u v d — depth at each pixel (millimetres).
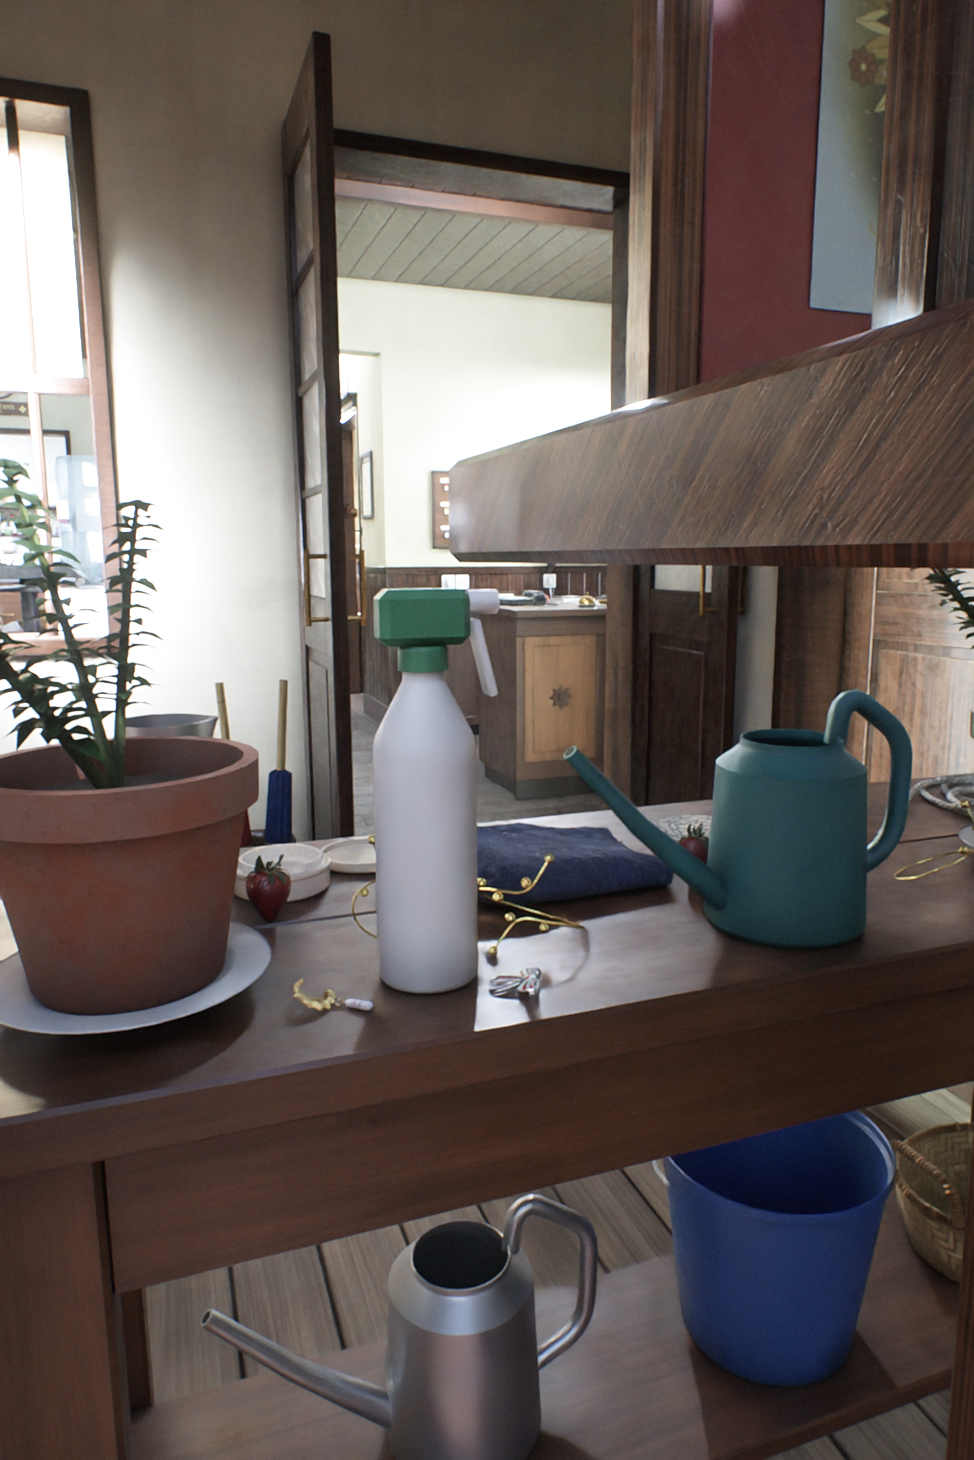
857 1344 965
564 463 275
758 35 357
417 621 600
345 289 5615
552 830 897
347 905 787
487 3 2358
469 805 619
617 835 985
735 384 196
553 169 2472
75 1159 502
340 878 854
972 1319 375
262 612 2399
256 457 2336
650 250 357
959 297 237
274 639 2420
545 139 2461
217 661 2379
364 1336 1348
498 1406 811
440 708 606
